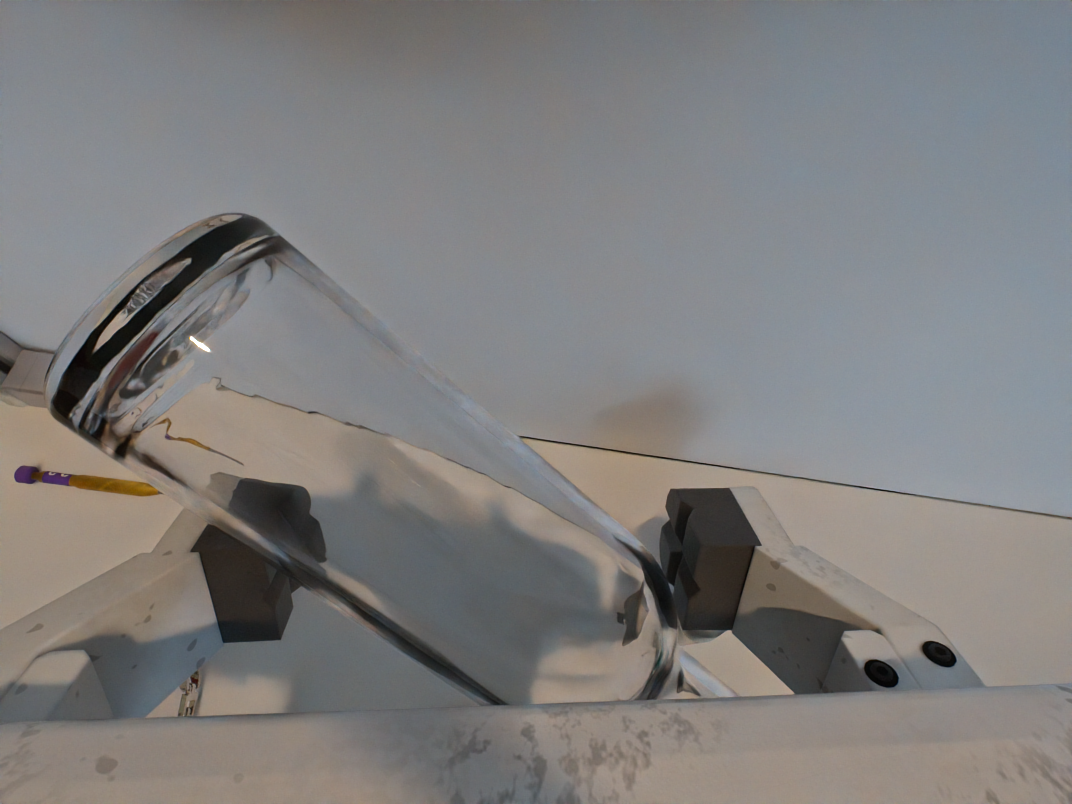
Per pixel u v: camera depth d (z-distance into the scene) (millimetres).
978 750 53
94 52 174
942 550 405
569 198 205
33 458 364
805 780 50
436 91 173
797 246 213
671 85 163
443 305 273
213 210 232
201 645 86
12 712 59
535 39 156
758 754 52
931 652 72
